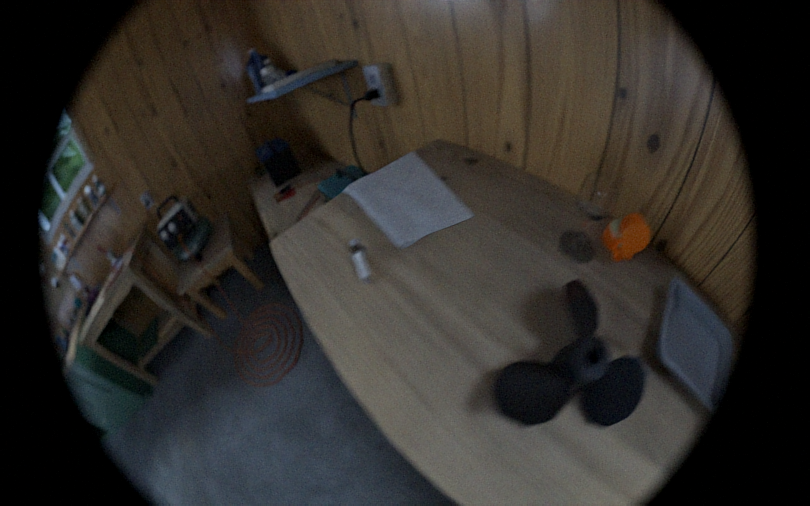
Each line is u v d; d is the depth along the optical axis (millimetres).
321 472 683
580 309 184
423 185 411
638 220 173
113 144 568
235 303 1439
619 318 186
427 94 459
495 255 288
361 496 592
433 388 202
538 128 315
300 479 650
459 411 181
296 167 1206
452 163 445
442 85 410
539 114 296
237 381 1035
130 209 863
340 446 777
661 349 121
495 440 153
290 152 1136
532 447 136
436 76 404
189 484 457
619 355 160
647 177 191
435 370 214
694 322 119
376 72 469
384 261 318
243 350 1176
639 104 145
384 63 463
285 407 925
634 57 107
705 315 104
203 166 1191
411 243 327
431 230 335
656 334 149
